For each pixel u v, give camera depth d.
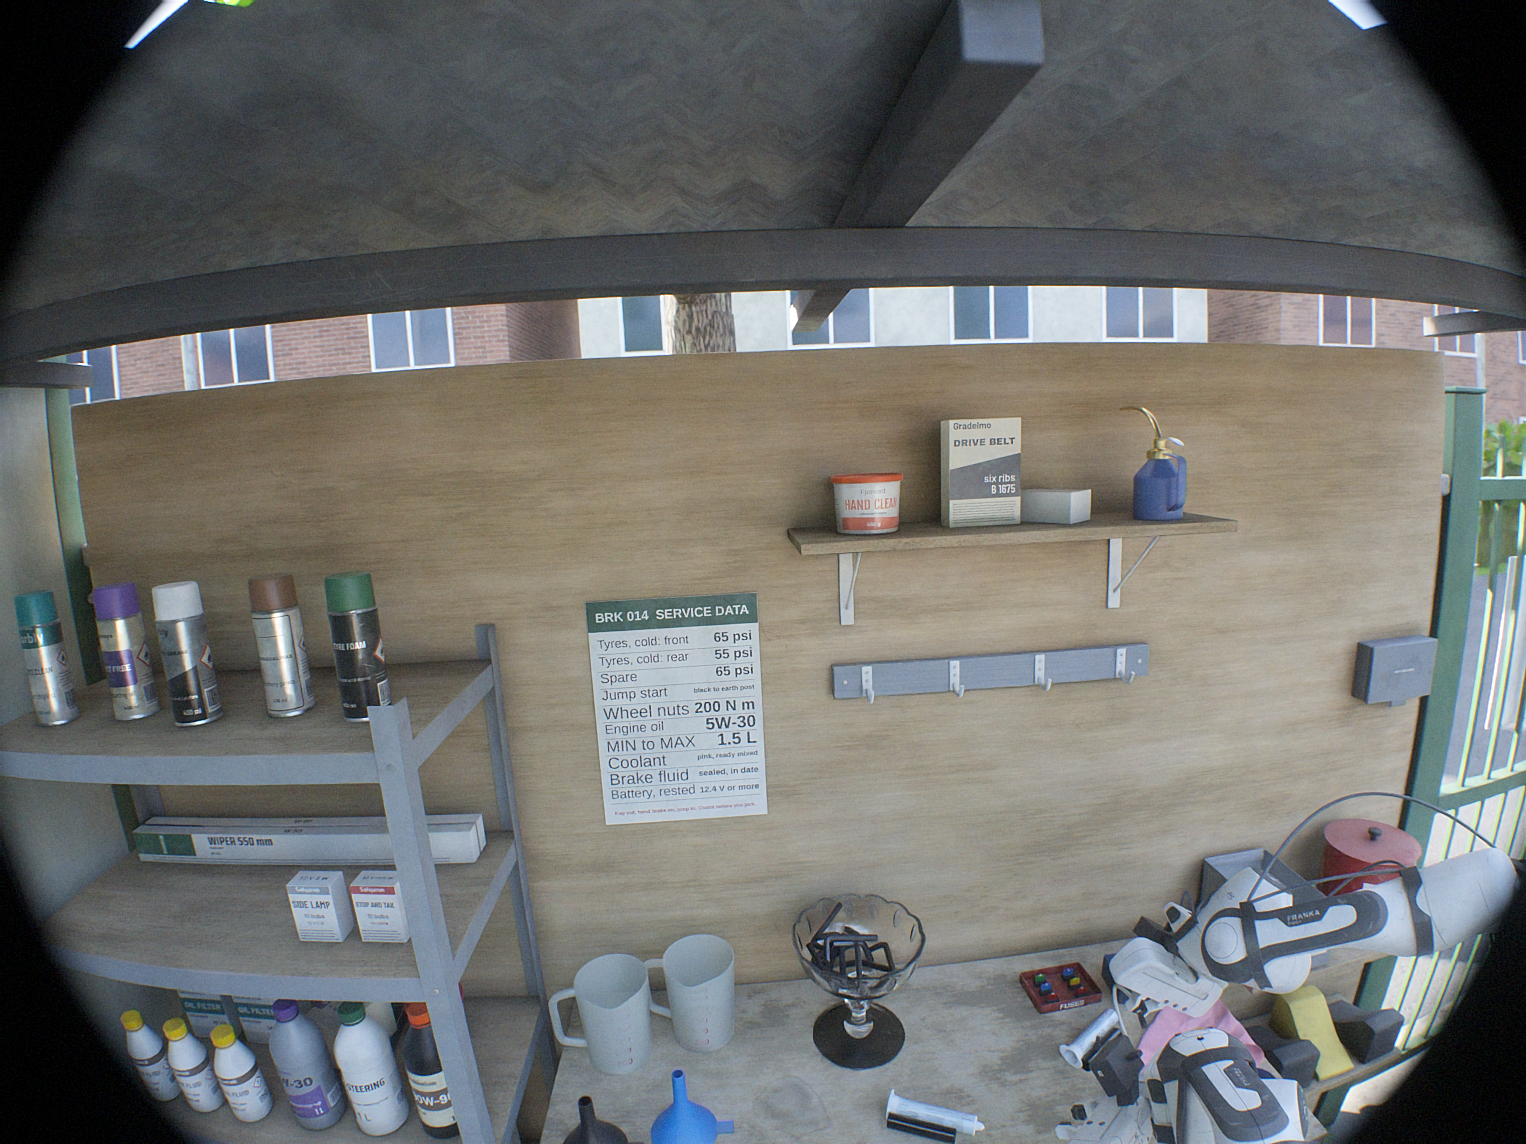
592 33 0.373
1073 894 1.387
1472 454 1.324
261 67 0.369
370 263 0.590
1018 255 0.624
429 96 0.448
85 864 1.103
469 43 0.371
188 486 1.151
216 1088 1.005
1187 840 1.387
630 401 1.180
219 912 1.012
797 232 0.610
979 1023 1.226
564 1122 1.051
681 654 1.251
